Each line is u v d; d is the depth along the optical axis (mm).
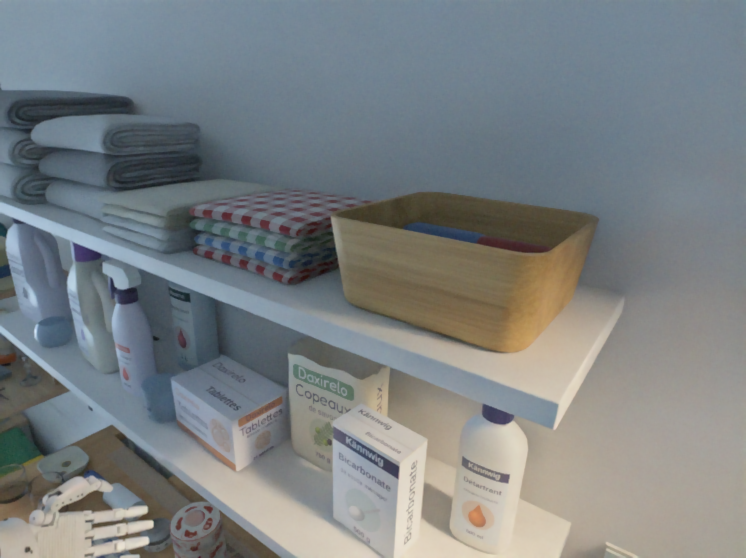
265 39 701
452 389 350
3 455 1885
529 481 625
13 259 1066
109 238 637
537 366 346
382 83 603
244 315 909
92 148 678
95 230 675
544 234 487
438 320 382
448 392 667
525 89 503
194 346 881
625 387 520
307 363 634
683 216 446
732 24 387
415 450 509
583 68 465
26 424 2109
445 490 651
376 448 509
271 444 714
